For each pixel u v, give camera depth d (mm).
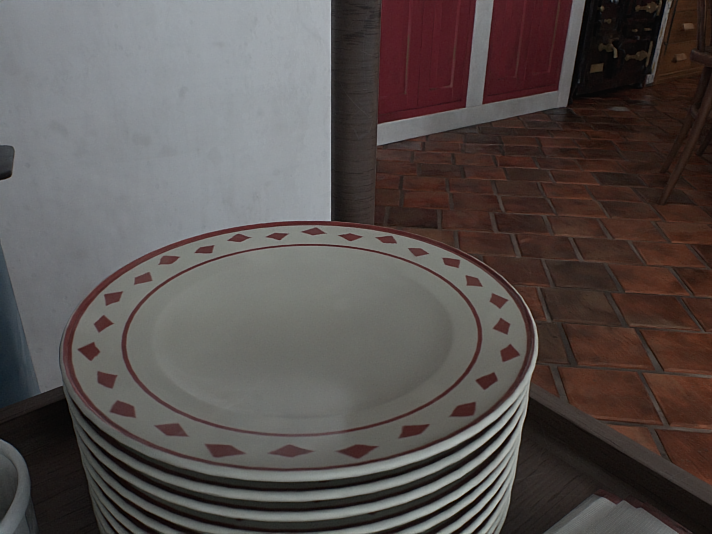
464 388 228
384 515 204
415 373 246
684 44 4096
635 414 1063
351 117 371
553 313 1364
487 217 1868
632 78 3726
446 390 228
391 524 200
